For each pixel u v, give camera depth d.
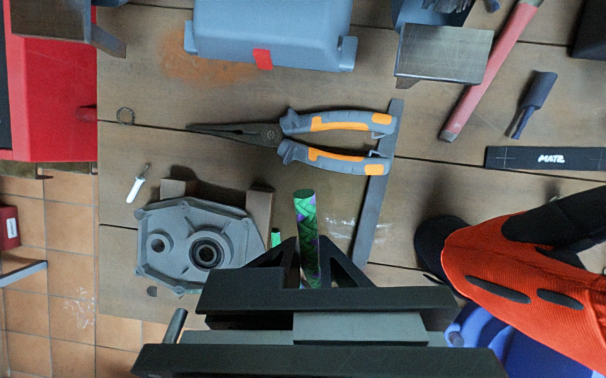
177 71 0.260
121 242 0.297
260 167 0.271
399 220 0.270
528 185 0.255
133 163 0.280
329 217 0.274
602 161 0.244
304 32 0.192
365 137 0.258
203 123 0.268
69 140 0.313
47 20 0.153
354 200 0.269
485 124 0.248
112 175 0.284
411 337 0.064
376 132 0.257
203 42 0.213
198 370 0.064
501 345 0.248
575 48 0.225
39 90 0.271
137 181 0.276
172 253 0.256
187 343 0.077
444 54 0.141
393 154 0.253
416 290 0.072
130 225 0.293
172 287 0.251
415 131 0.254
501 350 0.249
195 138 0.271
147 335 1.369
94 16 0.324
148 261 0.260
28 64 0.258
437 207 0.265
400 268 0.279
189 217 0.249
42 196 1.280
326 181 0.268
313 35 0.191
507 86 0.242
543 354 0.214
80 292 1.355
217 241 0.238
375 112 0.232
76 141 0.322
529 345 0.227
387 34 0.242
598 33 0.208
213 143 0.271
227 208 0.245
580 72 0.235
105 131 0.277
